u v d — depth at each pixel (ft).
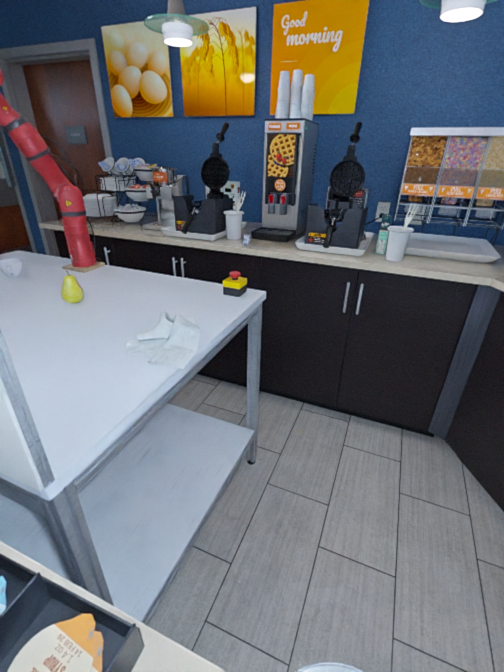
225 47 6.578
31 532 3.798
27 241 14.111
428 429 5.930
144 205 8.872
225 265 6.080
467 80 5.549
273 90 6.579
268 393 7.344
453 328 5.063
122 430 2.248
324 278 5.490
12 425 1.542
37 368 2.726
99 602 1.198
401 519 4.854
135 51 7.242
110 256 7.017
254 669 3.410
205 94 7.077
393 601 3.956
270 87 6.652
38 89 9.183
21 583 1.232
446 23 5.364
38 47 8.080
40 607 1.151
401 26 5.575
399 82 5.883
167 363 2.795
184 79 7.108
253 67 6.542
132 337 3.211
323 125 6.584
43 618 1.142
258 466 5.624
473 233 6.402
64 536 2.030
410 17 5.490
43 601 1.159
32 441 1.654
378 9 5.593
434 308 5.046
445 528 4.749
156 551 3.646
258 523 4.757
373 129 6.308
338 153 6.689
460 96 5.663
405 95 5.927
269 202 6.298
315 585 4.086
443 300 4.952
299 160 5.956
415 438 6.258
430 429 5.894
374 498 5.143
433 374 5.477
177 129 7.698
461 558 4.398
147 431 5.203
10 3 7.935
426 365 5.458
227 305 3.933
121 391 2.488
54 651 0.909
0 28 8.299
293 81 5.925
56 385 2.535
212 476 4.505
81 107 8.925
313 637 3.646
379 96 6.069
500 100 5.501
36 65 8.906
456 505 5.068
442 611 3.879
